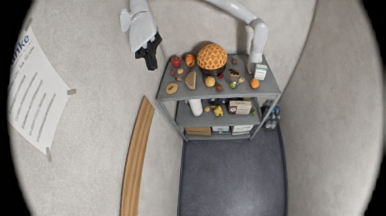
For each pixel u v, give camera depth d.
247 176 1.110
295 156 0.827
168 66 0.914
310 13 0.354
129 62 0.497
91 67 0.269
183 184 1.202
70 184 0.136
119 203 0.335
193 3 0.567
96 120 0.304
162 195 0.755
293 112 0.923
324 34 0.310
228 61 0.810
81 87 0.232
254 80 0.611
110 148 0.364
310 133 0.625
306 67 0.636
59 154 0.124
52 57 0.092
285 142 1.071
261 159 1.164
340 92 0.271
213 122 1.026
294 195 0.681
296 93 0.851
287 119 1.051
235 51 0.844
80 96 0.230
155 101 0.787
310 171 0.542
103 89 0.341
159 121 0.838
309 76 0.614
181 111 1.150
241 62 0.783
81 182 0.185
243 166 1.180
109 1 0.265
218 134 1.340
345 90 0.220
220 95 0.673
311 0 0.268
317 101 0.537
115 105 0.413
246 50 0.818
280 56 0.779
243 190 1.040
